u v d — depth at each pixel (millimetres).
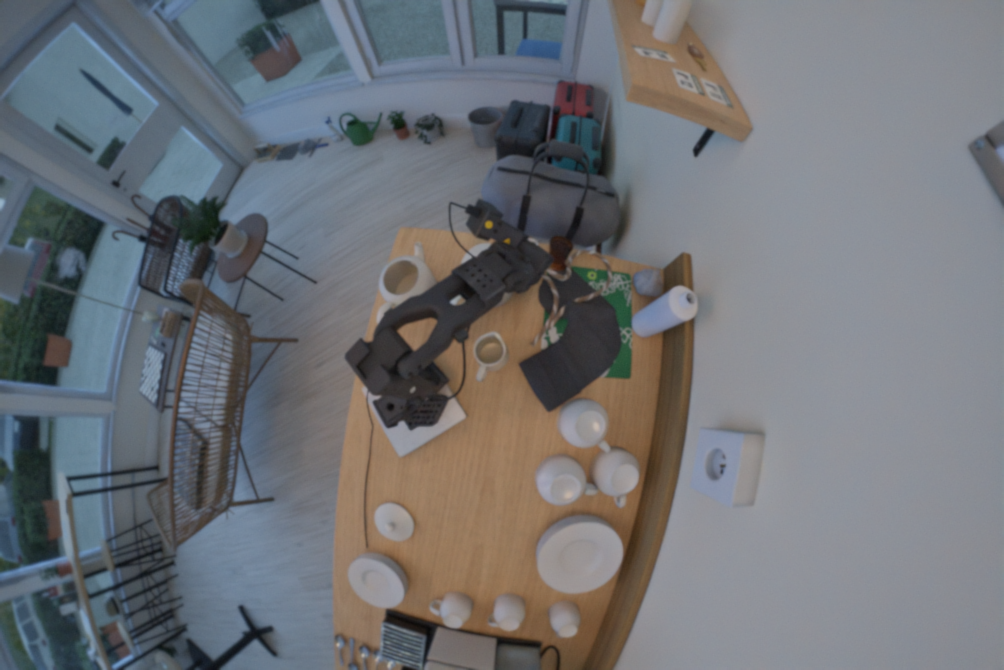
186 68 802
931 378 58
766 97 207
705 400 340
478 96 1491
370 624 349
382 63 1244
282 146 1881
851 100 95
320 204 1653
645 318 430
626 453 402
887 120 68
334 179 1705
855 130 102
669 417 399
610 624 322
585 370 468
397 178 1670
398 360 224
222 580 982
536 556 380
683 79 265
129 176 781
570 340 481
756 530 178
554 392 453
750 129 249
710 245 376
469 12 925
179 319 1034
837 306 148
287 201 1686
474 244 531
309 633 943
